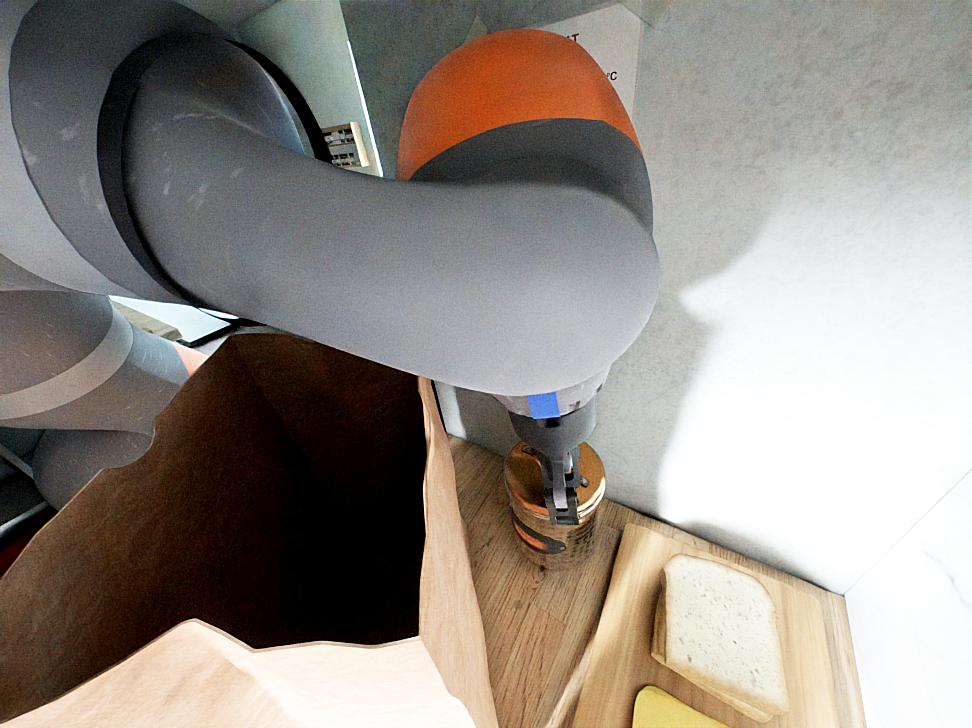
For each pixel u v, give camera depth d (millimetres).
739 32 215
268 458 312
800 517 365
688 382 353
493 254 108
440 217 105
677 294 315
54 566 147
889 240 227
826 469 325
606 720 313
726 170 252
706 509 427
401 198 105
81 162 117
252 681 143
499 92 132
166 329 1261
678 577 370
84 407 322
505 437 575
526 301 116
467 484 562
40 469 393
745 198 255
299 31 3013
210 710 132
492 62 139
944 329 235
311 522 366
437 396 648
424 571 113
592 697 327
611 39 247
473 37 294
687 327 325
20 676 126
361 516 435
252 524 268
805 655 335
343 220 108
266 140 109
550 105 128
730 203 261
